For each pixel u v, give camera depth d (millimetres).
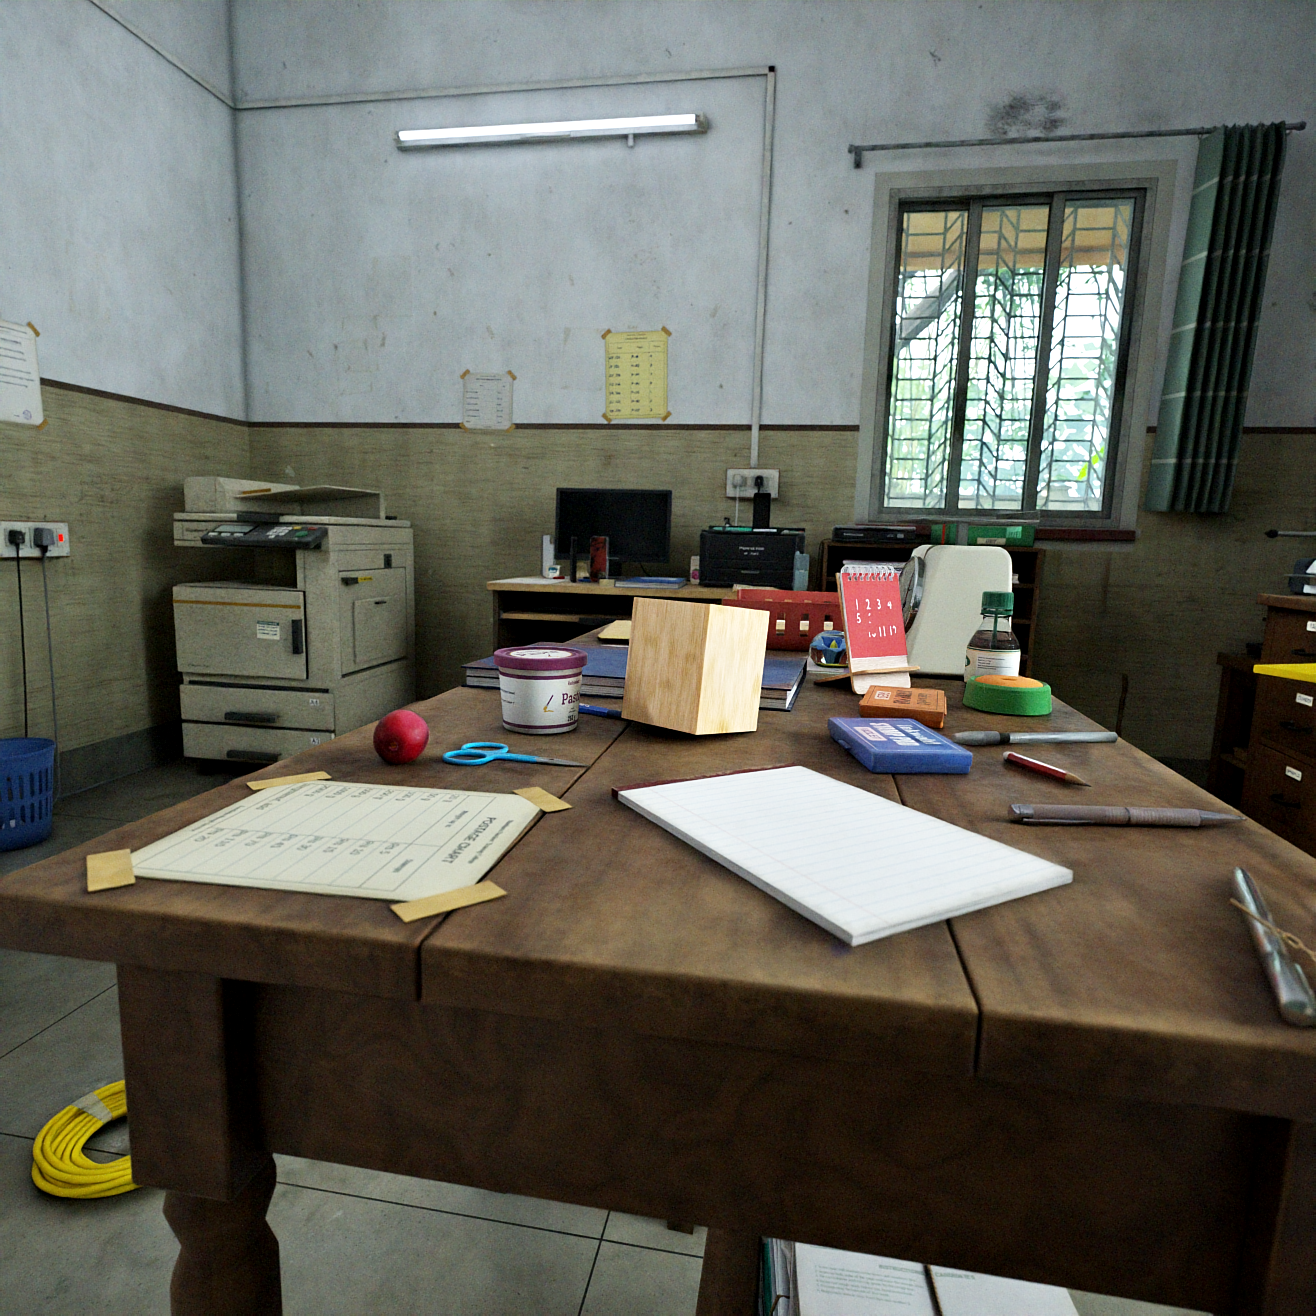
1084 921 353
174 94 3090
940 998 290
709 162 3110
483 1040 380
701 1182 371
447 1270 1037
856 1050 293
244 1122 403
